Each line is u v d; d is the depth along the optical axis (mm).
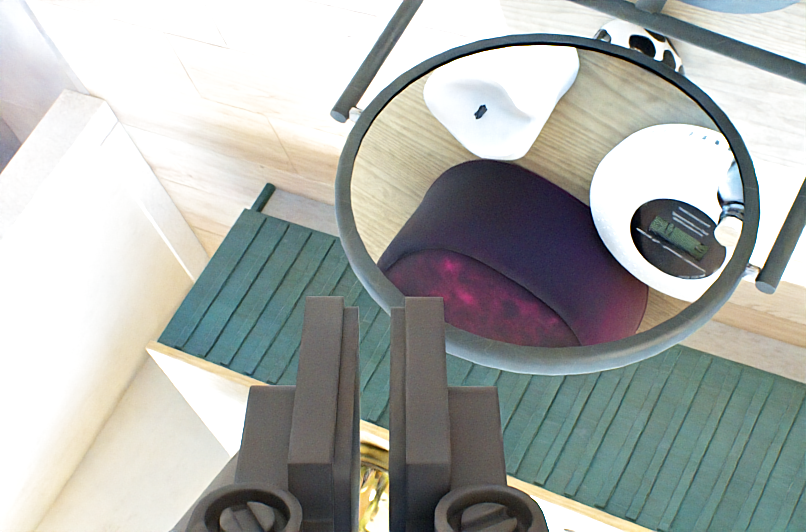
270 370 2963
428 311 194
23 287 3288
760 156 962
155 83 3140
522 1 950
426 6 2403
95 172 3390
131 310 3636
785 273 2534
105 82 3261
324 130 2937
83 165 3332
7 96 3610
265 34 2737
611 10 763
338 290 3030
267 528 160
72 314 3453
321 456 166
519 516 164
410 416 173
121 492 3539
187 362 3005
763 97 910
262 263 3116
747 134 949
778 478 2548
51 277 3358
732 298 2692
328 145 2982
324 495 167
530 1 946
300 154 3079
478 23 2371
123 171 3455
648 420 2676
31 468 3474
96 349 3561
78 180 3349
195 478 3505
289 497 164
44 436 3483
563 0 928
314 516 169
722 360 2704
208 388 3073
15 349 3320
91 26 3066
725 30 875
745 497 2545
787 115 913
